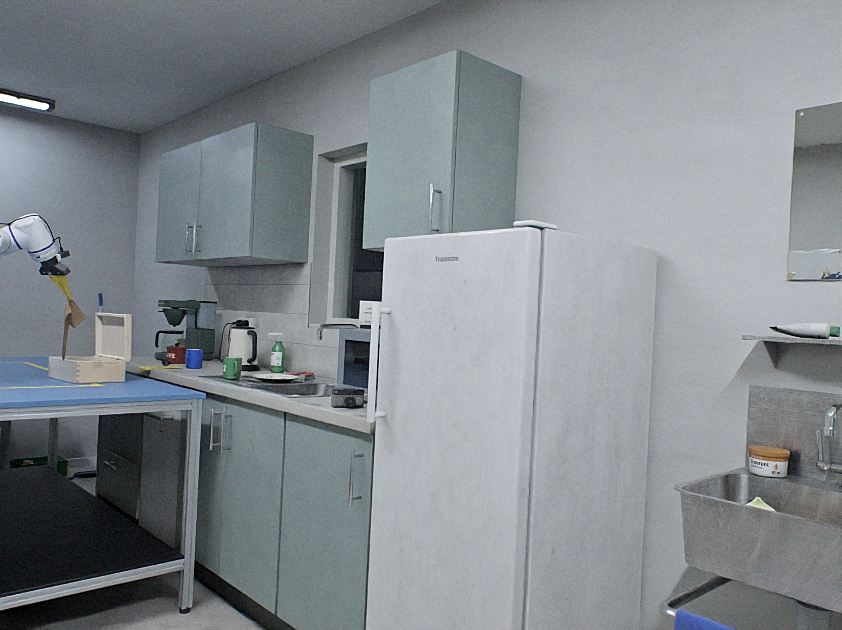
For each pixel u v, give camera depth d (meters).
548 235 1.685
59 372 2.949
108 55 3.606
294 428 2.403
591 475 1.844
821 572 1.337
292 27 3.134
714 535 1.492
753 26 1.877
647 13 2.116
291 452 2.412
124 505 3.584
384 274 2.033
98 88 4.177
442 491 1.821
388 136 2.503
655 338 2.059
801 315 1.762
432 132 2.329
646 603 2.050
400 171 2.446
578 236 1.768
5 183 4.670
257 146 3.264
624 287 1.921
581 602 1.833
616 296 1.896
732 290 1.894
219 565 2.786
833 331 1.651
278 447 2.477
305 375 3.136
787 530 1.379
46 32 3.335
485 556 1.702
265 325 3.750
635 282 1.959
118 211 5.169
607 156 2.204
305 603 2.315
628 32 2.163
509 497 1.652
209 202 3.579
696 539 1.522
